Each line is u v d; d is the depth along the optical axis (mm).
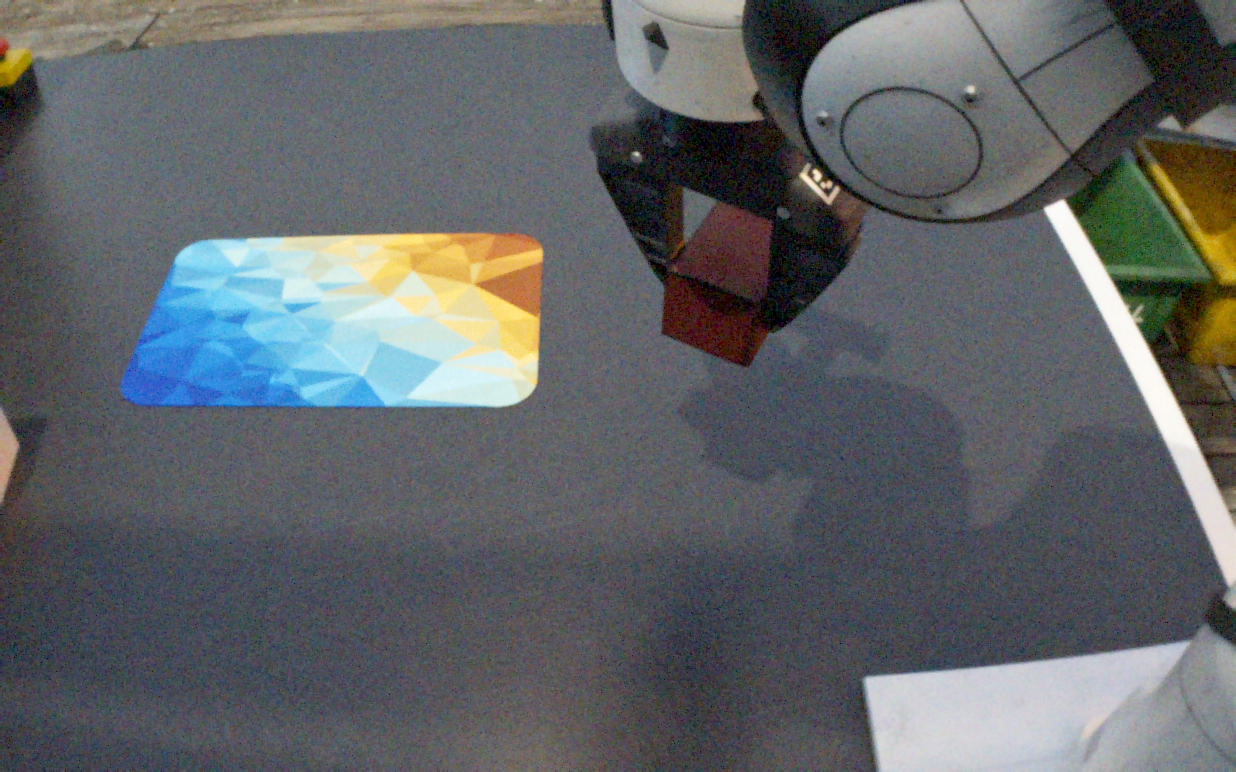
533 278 892
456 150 1049
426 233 942
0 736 551
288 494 714
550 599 655
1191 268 1838
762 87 269
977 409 782
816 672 614
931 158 239
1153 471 731
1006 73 217
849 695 601
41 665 595
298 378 799
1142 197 2032
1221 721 350
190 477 722
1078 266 928
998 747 558
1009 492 719
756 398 790
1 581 642
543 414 775
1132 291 1851
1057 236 958
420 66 1193
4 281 896
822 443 756
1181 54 196
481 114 1105
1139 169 2198
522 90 1145
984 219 259
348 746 572
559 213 966
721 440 758
